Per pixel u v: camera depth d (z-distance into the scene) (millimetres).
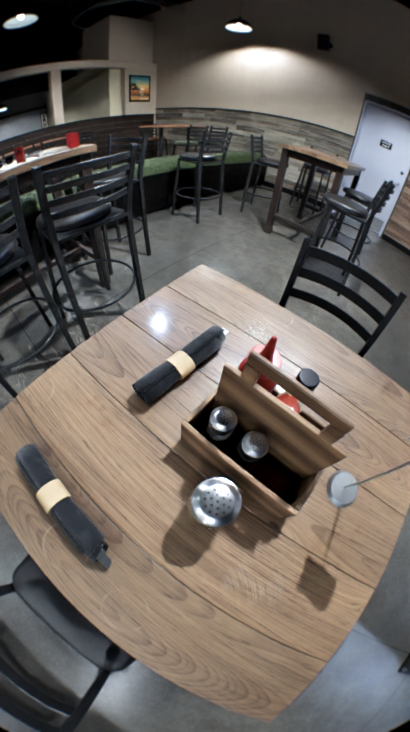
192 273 684
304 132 2817
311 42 1435
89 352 501
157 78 3284
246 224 2650
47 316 1585
